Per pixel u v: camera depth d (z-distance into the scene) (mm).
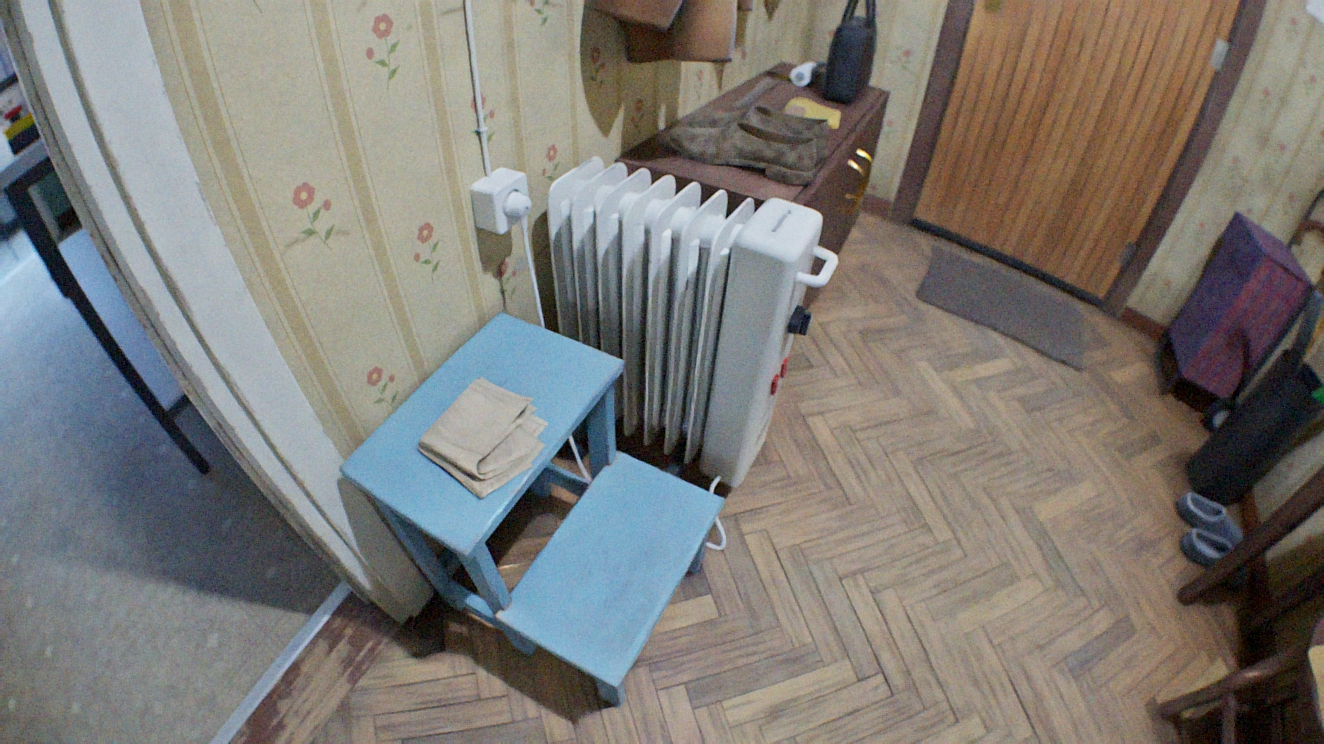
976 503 1155
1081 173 1455
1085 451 1260
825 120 973
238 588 948
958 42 1398
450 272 730
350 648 901
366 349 645
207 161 364
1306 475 860
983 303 1646
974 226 1809
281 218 463
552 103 755
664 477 905
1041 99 1380
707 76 1150
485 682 887
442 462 636
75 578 883
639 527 844
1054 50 1251
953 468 1219
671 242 807
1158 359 1544
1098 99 1266
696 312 888
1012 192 1646
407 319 692
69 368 1346
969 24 1352
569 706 871
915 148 1726
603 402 801
